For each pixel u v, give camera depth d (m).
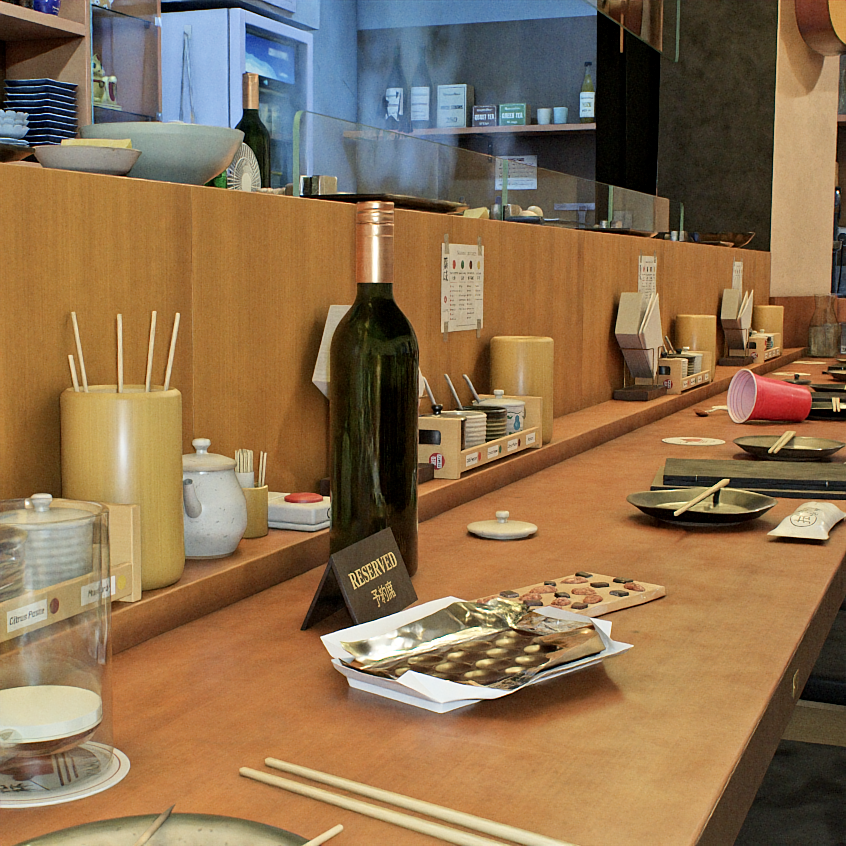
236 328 1.257
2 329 0.958
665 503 1.504
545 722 0.797
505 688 0.803
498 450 1.670
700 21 4.334
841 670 1.952
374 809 0.655
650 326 2.509
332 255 1.434
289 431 1.362
